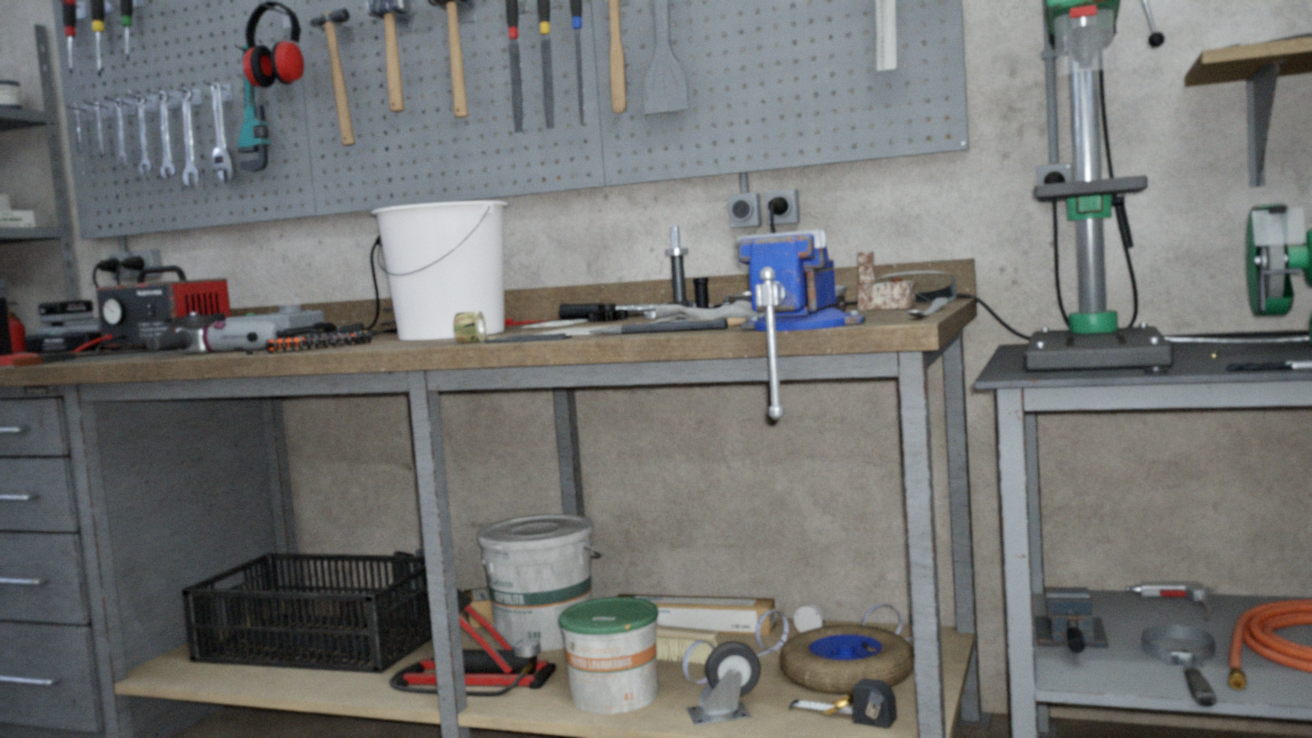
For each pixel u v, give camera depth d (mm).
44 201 3184
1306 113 2059
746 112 2384
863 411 2415
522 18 2544
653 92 2393
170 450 2615
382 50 2683
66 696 2446
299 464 2969
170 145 2942
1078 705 2324
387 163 2768
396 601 2407
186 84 2901
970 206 2288
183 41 2889
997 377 1746
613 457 2639
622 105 2418
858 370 1749
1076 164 2001
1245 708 1657
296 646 2544
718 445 2542
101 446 2432
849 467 2440
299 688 2284
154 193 2980
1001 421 1734
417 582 2625
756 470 2517
